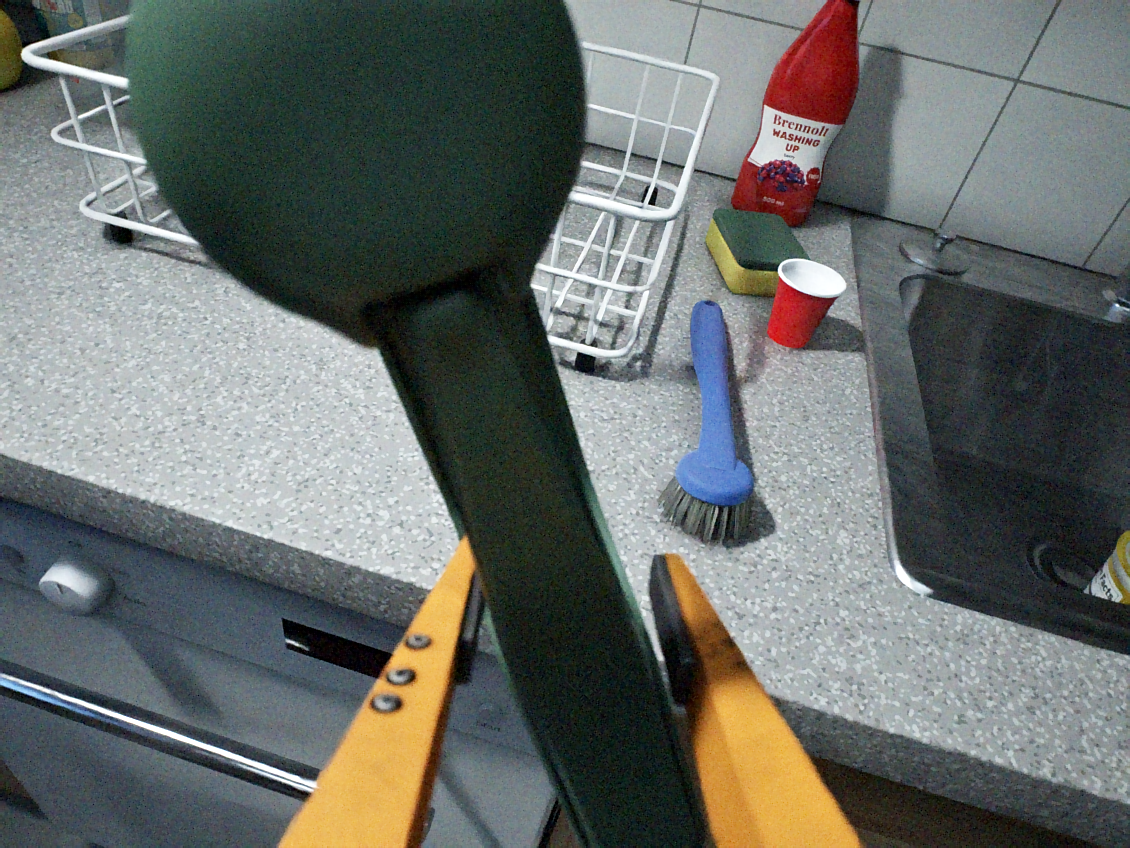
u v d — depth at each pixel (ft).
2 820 3.474
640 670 0.411
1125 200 2.353
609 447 1.493
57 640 1.905
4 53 2.232
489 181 0.196
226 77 0.173
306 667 1.622
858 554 1.378
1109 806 1.100
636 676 0.415
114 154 1.570
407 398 0.407
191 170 0.184
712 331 1.752
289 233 0.193
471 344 0.231
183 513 1.226
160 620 1.658
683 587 0.382
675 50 2.413
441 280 0.209
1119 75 2.154
